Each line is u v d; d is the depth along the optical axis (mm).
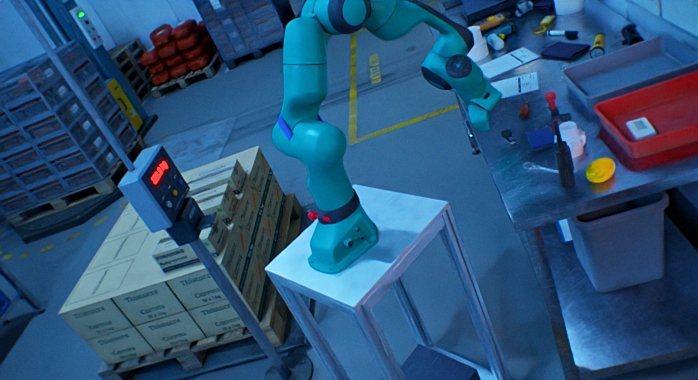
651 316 1821
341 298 1361
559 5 2360
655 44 1783
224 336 2633
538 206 1411
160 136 6438
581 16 2290
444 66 1490
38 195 5325
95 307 2575
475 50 2302
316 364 2522
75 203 5342
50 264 4620
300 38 1282
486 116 1616
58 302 4001
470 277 1660
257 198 3075
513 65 2145
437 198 3237
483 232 2830
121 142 5650
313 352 2593
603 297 1955
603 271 1902
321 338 1746
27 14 1601
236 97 6549
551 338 2157
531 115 1793
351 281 1401
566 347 1688
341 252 1462
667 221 2129
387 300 2690
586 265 1984
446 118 4027
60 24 6242
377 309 2665
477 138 1806
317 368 2500
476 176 3269
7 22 8727
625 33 1895
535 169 1538
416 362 1997
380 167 3806
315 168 1349
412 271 2794
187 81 7983
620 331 1819
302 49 1285
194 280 2472
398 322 2541
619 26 2078
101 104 5526
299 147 1331
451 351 2290
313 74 1304
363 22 1293
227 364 2692
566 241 2243
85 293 2663
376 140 4173
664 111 1529
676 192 2241
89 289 2681
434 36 2793
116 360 2777
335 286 1409
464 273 1627
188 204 2028
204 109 6655
